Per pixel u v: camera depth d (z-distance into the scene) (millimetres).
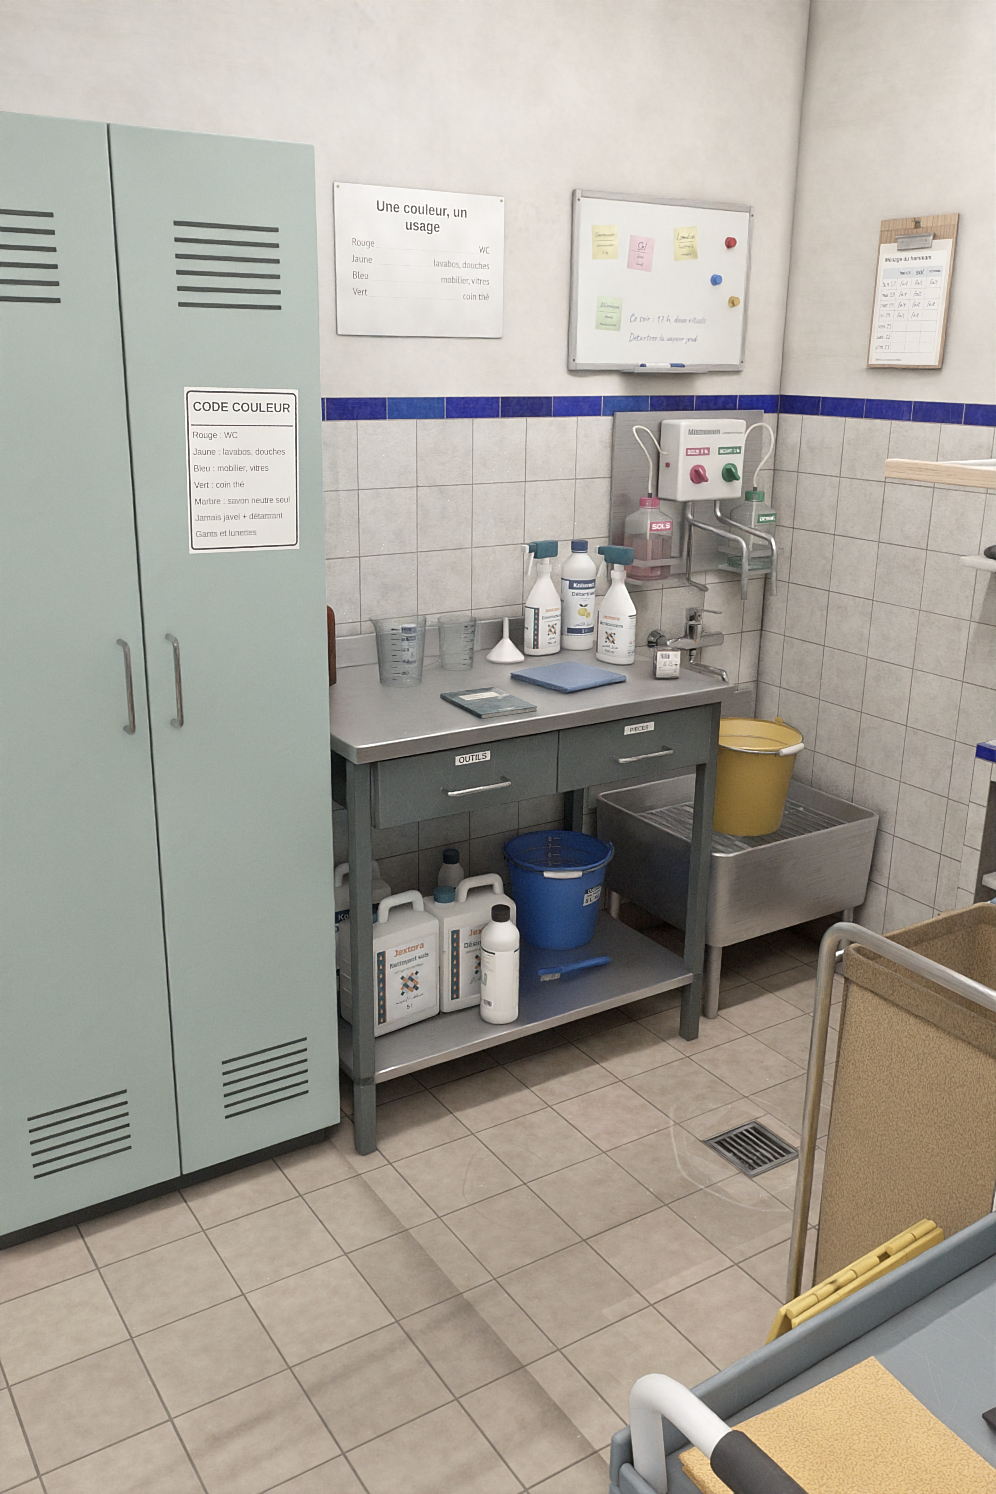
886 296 3074
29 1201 2280
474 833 3263
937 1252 1035
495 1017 2782
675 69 2998
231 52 2454
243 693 2248
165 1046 2347
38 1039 2209
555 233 2938
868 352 3145
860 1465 866
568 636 3113
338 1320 2186
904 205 3013
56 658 2055
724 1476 742
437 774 2461
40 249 1885
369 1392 2035
